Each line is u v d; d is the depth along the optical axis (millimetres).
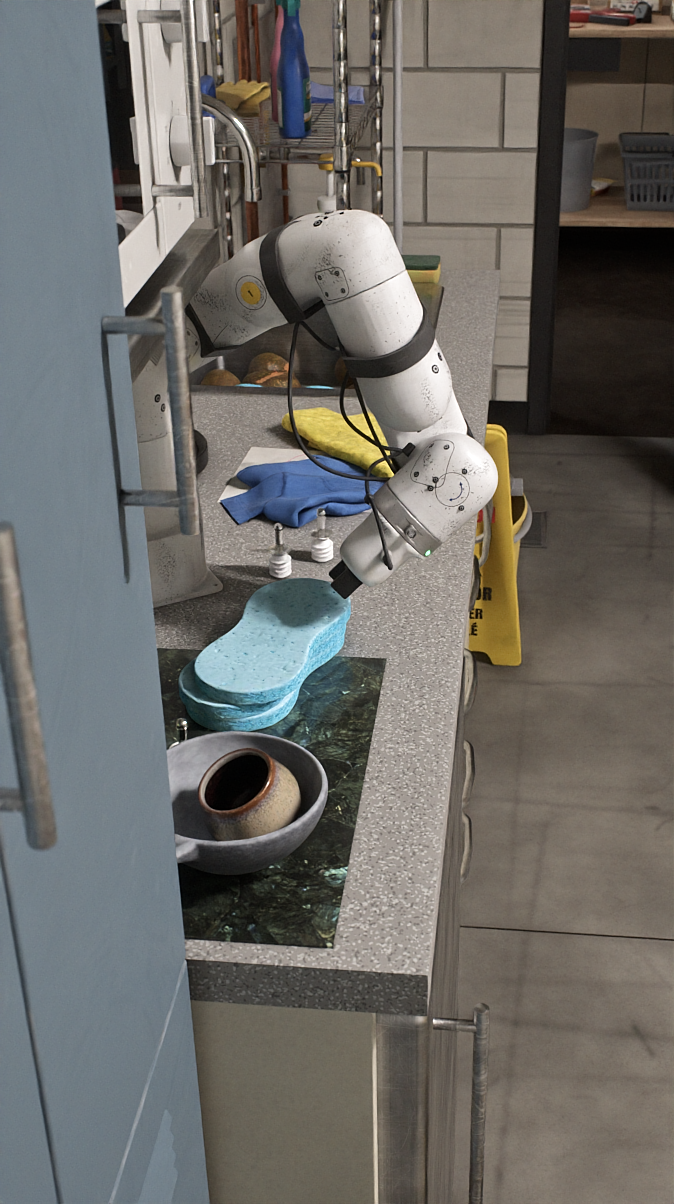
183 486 816
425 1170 1197
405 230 4024
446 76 3820
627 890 2517
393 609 1526
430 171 3940
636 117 5926
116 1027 866
